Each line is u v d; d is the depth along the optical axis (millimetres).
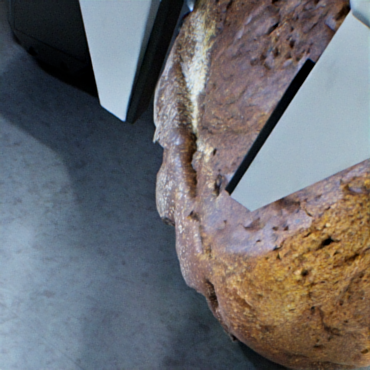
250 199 117
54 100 250
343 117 88
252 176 110
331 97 86
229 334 192
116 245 215
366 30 75
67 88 257
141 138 255
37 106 244
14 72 251
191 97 201
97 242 213
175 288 213
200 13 212
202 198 172
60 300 193
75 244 209
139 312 201
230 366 201
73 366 181
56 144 235
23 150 227
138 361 190
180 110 196
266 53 176
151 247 221
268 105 165
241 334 163
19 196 213
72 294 196
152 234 225
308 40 161
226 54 189
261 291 148
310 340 167
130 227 223
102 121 253
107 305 199
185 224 172
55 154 231
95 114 254
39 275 196
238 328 162
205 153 180
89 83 265
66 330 188
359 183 134
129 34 96
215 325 210
